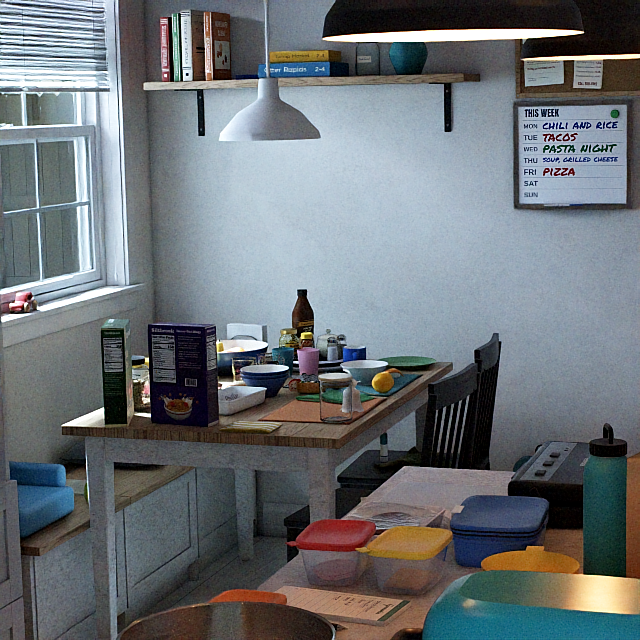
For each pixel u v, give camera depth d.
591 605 1.225
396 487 3.050
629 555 2.215
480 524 2.518
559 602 1.234
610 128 5.460
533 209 5.553
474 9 1.437
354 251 5.834
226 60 5.816
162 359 4.514
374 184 5.773
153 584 5.175
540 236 5.604
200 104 5.942
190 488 5.451
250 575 5.593
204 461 4.492
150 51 5.983
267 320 5.983
